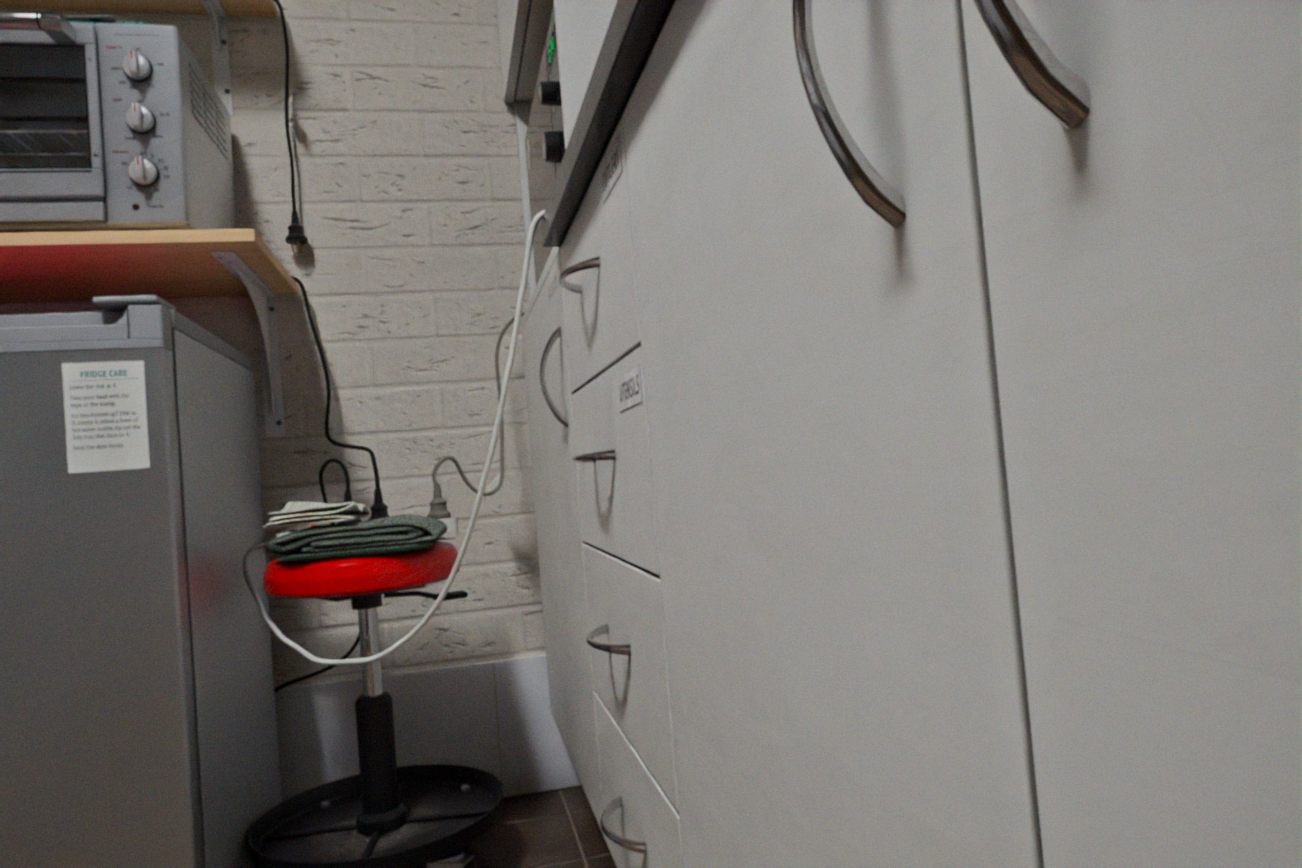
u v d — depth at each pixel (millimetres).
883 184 279
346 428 1586
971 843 269
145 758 1012
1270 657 164
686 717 610
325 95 1608
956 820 276
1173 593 186
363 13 1632
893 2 278
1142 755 198
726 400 473
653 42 571
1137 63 185
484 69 1679
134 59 1207
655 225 597
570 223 971
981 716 259
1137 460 193
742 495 458
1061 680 223
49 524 998
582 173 811
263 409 1557
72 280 1360
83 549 1006
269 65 1592
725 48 435
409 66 1648
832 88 324
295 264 1582
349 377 1592
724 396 476
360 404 1596
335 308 1593
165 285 1438
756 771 468
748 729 476
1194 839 185
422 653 1596
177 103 1240
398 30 1645
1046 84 199
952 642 271
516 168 1681
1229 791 176
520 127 1658
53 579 996
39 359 1004
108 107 1220
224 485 1276
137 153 1225
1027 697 241
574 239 947
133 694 1012
